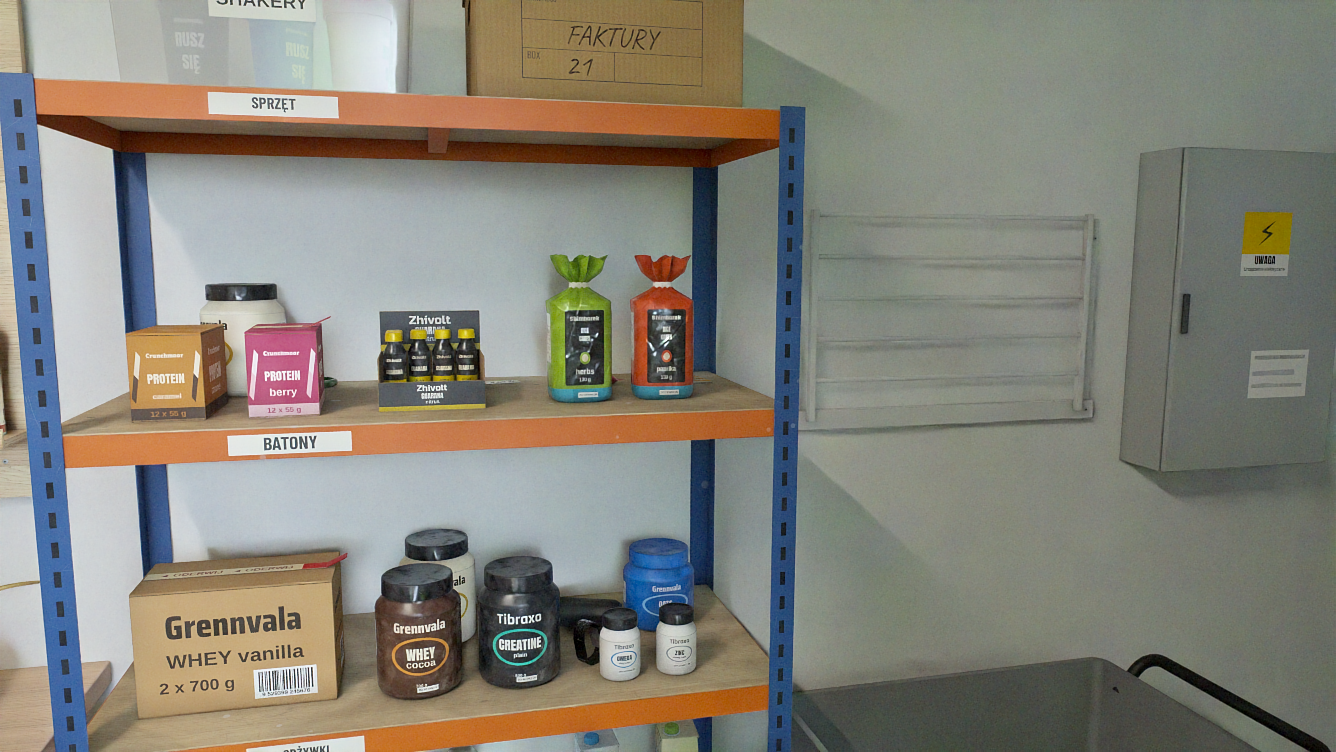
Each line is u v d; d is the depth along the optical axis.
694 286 1.786
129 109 1.126
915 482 1.962
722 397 1.479
